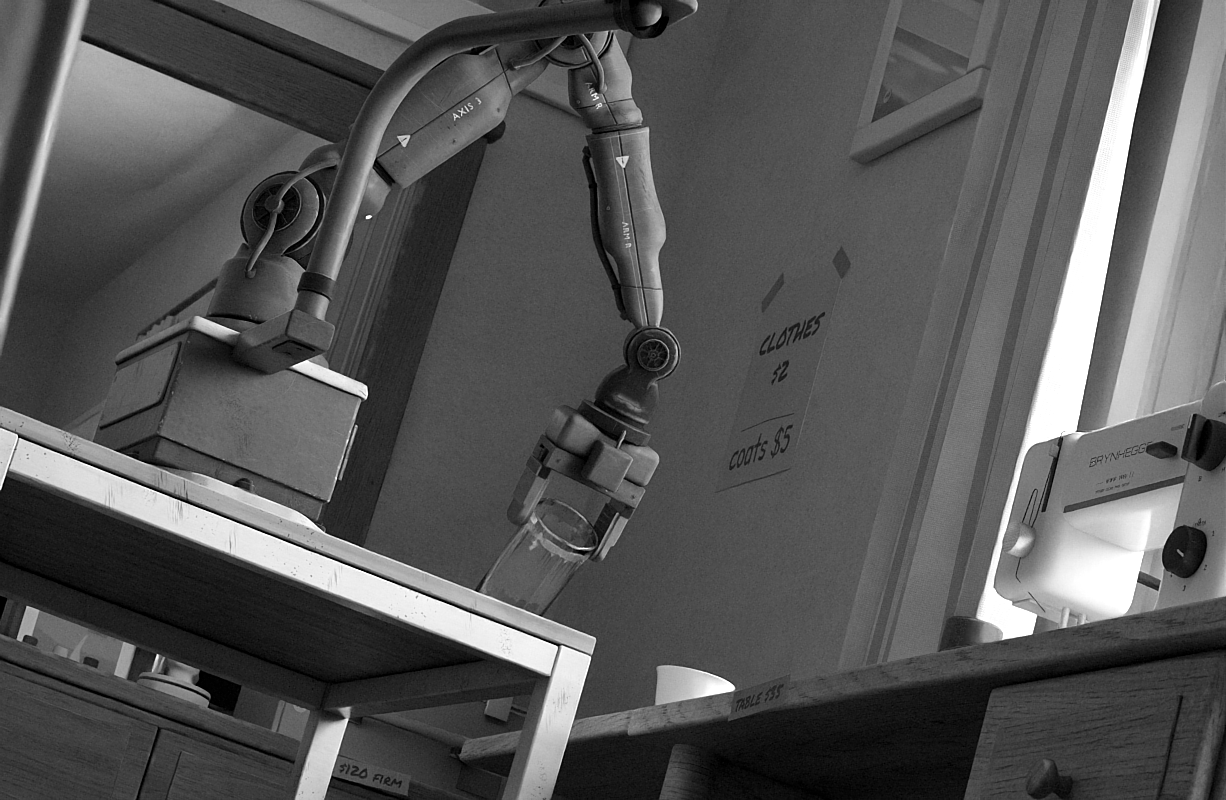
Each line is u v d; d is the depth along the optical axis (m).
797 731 2.428
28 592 2.928
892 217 3.811
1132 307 3.163
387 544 4.316
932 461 3.243
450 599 2.558
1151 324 3.088
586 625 4.259
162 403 2.664
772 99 4.345
